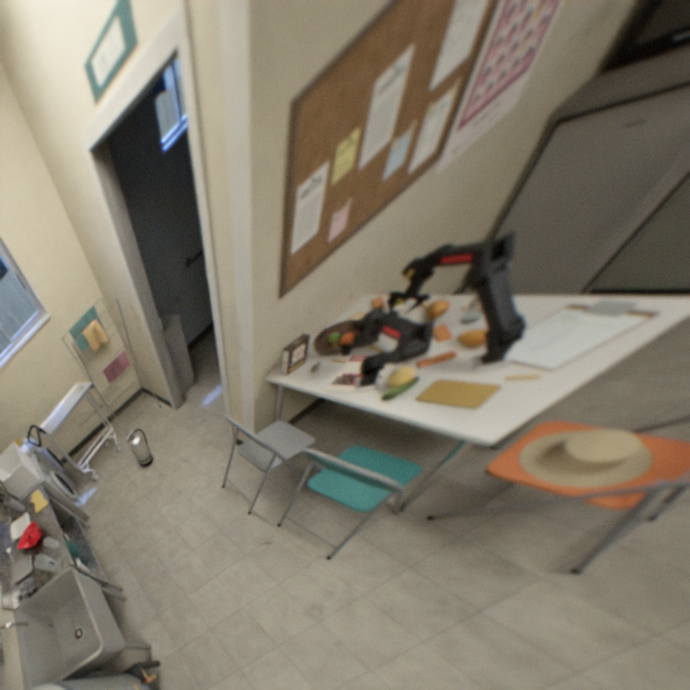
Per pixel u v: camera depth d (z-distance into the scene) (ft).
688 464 2.779
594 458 2.968
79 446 12.276
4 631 4.966
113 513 9.176
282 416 6.521
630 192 3.921
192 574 6.594
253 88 2.537
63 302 8.243
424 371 3.736
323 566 5.203
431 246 4.790
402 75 2.901
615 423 4.034
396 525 4.886
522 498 4.196
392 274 4.860
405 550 4.662
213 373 9.720
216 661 5.448
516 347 3.275
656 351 4.143
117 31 3.119
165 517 7.870
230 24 2.355
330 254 3.992
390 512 5.022
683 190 3.682
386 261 4.601
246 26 2.286
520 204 4.673
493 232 5.101
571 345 3.007
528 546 3.944
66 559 5.371
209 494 7.404
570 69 3.660
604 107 3.747
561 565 3.709
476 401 3.243
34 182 6.367
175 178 7.361
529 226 4.739
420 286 3.733
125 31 3.051
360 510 4.176
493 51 3.136
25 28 4.167
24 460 7.598
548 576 3.726
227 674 5.243
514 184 4.612
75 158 5.223
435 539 4.519
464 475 4.694
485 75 3.273
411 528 4.753
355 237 4.046
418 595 4.325
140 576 7.395
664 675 2.997
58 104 4.652
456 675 3.763
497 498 4.345
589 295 4.823
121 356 8.985
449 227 4.665
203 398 9.387
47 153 5.875
